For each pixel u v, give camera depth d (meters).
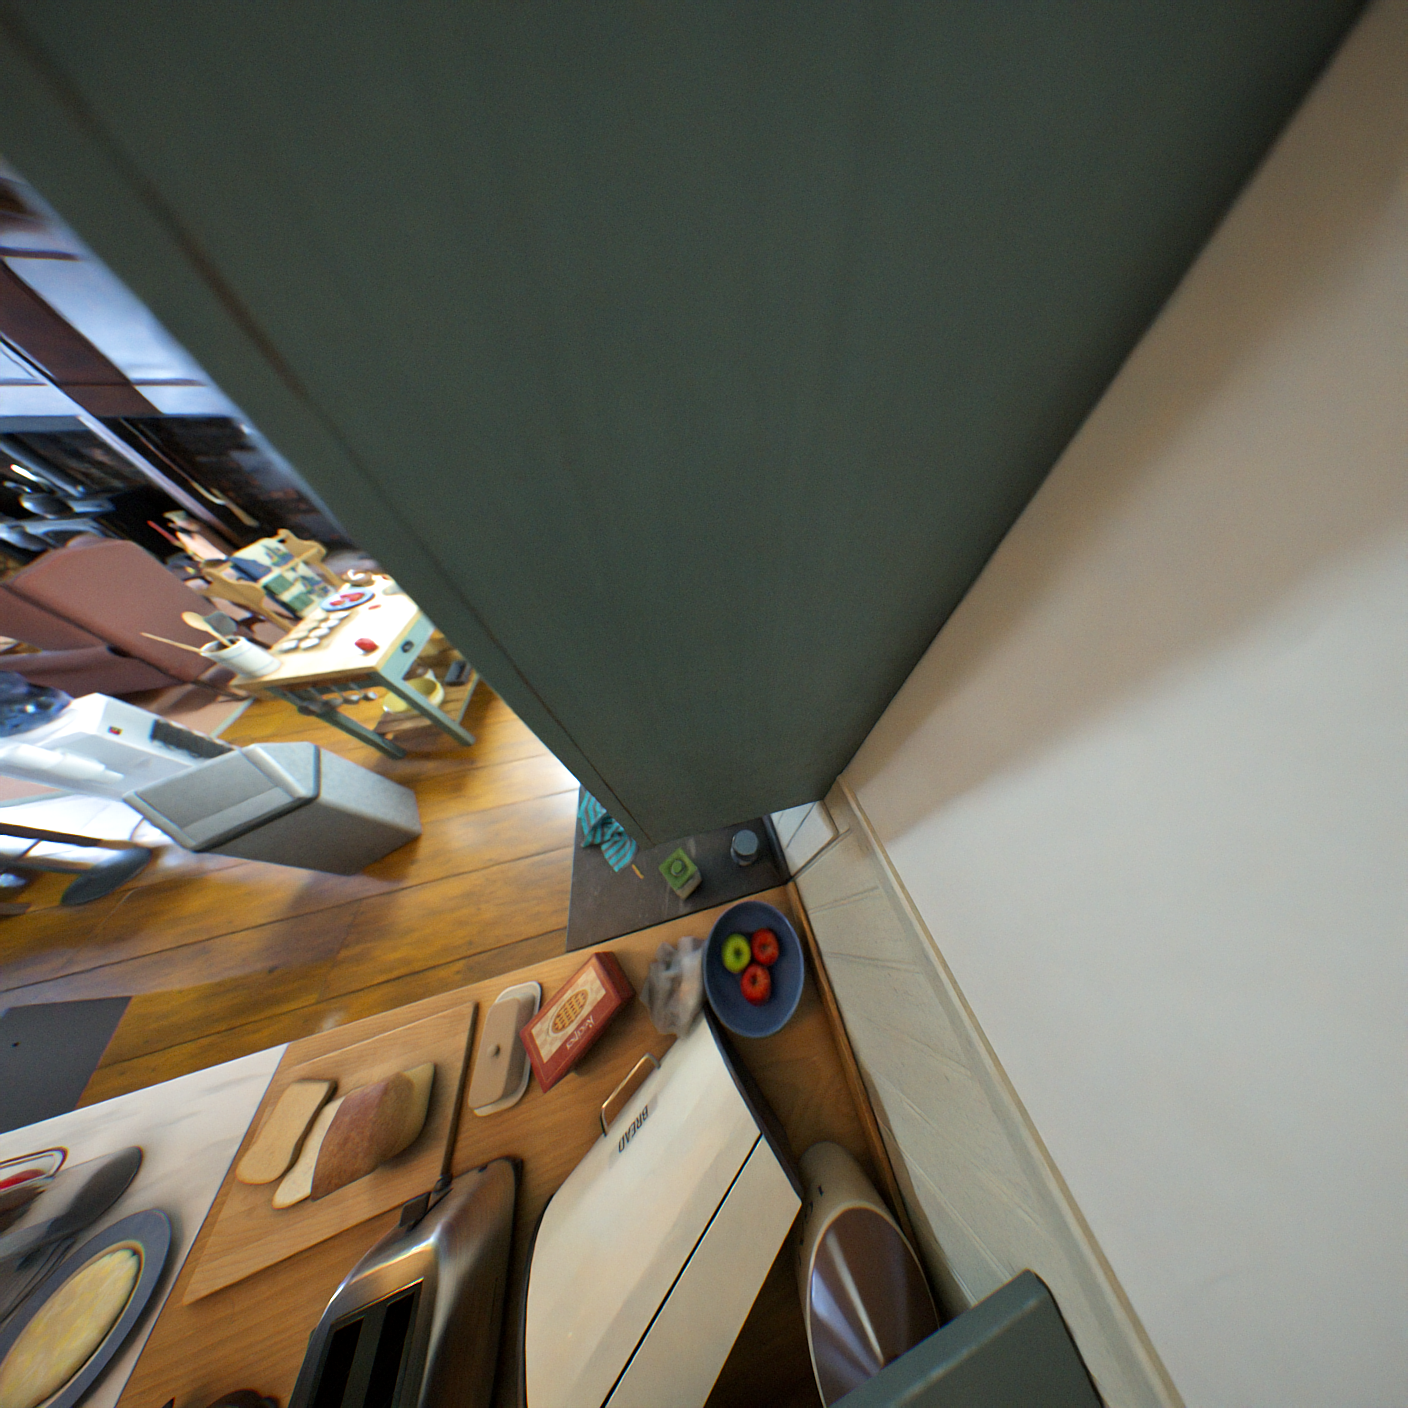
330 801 1.352
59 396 2.721
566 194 0.068
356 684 1.613
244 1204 0.512
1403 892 0.093
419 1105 0.554
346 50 0.053
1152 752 0.139
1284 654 0.104
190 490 3.370
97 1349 0.439
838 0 0.060
